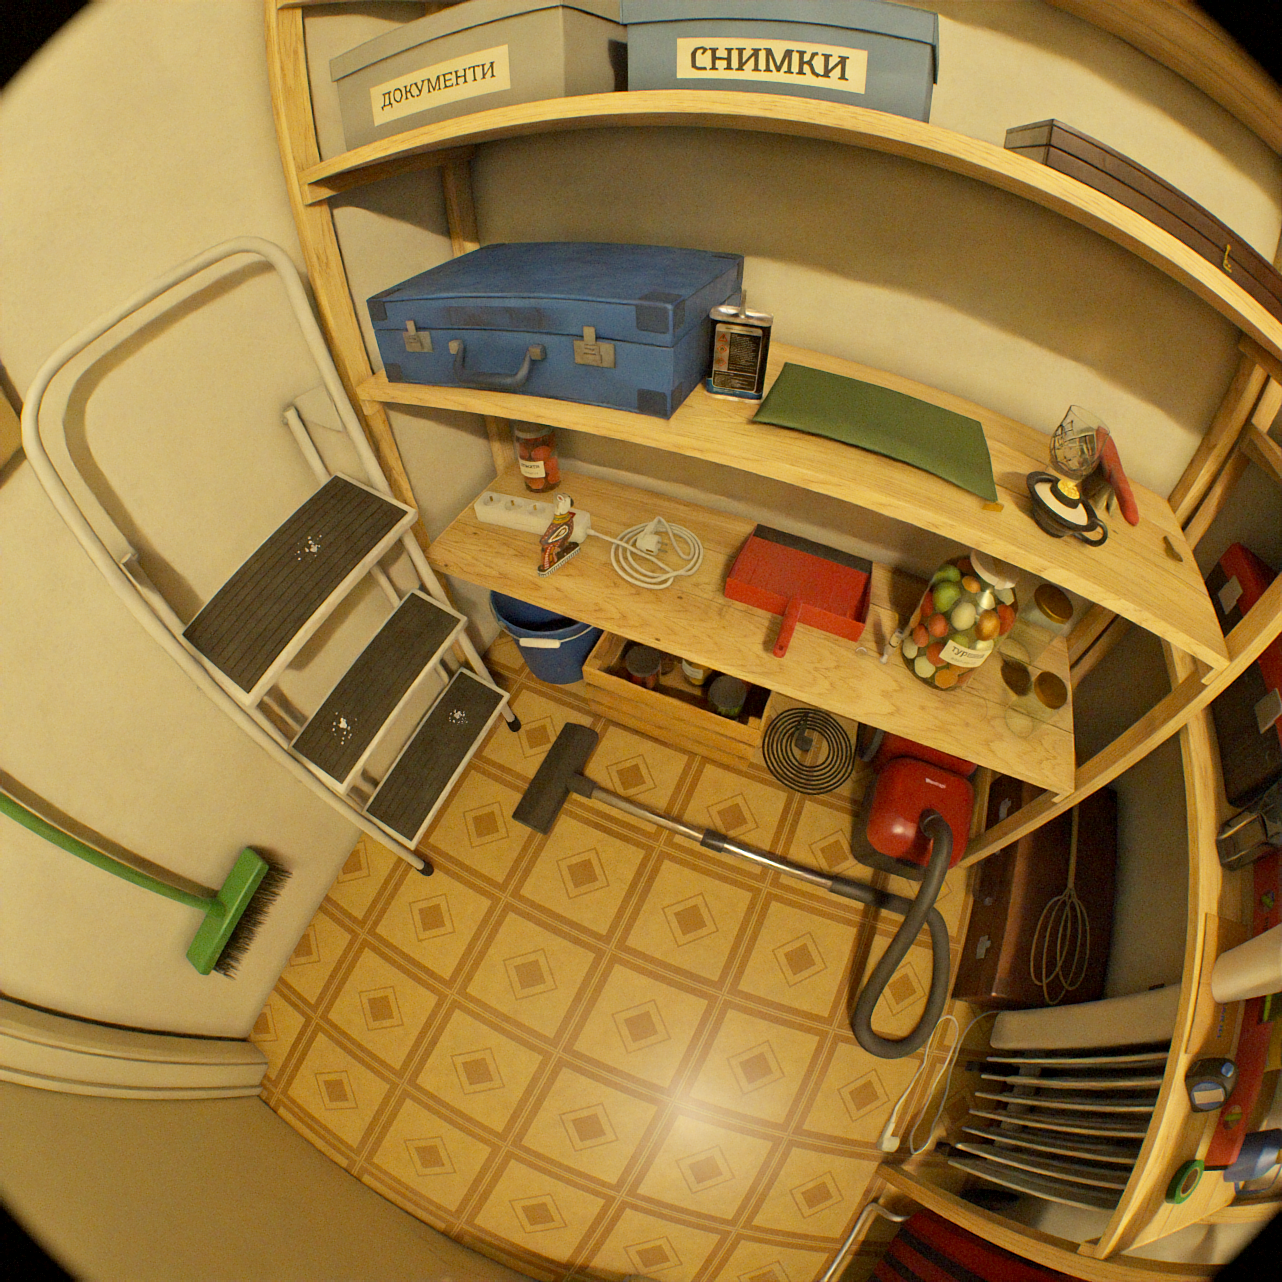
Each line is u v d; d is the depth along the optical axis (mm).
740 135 484
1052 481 470
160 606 489
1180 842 651
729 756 1159
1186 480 494
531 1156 694
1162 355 411
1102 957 709
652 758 1230
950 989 868
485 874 1061
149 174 217
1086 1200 224
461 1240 542
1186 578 441
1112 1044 413
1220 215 187
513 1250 541
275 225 427
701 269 548
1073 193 188
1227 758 407
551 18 237
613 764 1221
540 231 710
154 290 282
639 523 1026
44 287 180
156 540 476
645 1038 859
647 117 332
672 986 924
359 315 644
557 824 1134
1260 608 314
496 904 1023
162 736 550
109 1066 324
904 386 655
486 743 1251
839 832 1109
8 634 283
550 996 909
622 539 999
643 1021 881
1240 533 481
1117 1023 424
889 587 928
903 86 219
